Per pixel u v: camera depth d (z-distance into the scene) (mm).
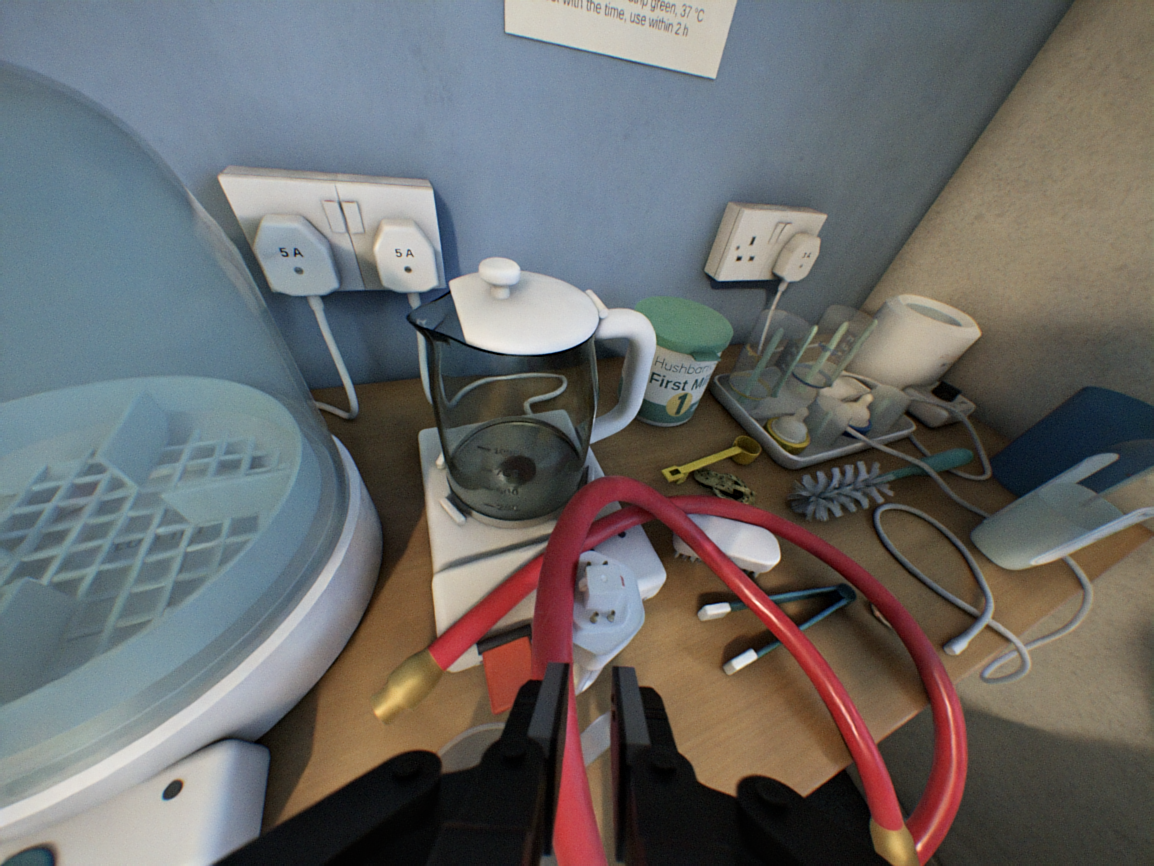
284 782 204
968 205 561
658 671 269
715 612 288
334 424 391
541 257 422
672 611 301
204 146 272
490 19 282
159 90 248
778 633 276
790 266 498
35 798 143
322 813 57
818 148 457
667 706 255
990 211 541
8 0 209
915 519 412
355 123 293
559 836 128
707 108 380
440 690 243
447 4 269
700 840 56
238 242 316
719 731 249
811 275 610
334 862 51
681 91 361
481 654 221
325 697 232
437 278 344
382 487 345
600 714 246
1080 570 379
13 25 214
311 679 226
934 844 254
